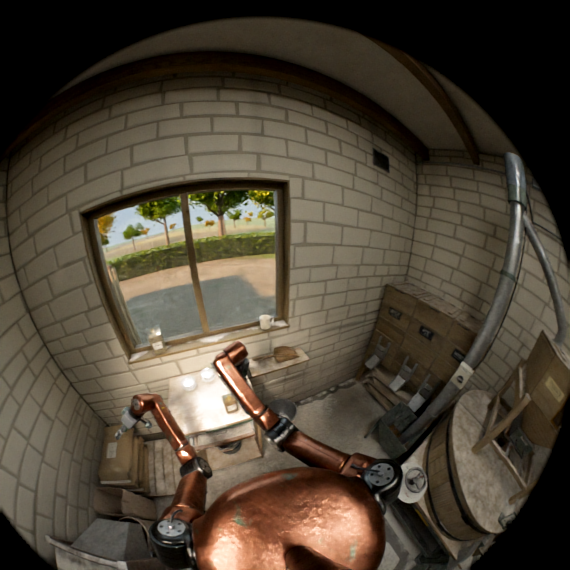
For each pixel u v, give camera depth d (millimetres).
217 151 612
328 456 388
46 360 670
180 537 174
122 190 549
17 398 327
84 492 522
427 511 422
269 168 740
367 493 218
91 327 817
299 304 1287
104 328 856
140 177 550
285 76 286
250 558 135
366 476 278
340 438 1542
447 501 328
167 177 609
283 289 1245
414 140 581
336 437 1559
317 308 1369
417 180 981
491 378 721
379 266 1385
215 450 1447
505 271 306
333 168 818
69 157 265
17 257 342
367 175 887
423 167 826
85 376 929
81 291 695
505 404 396
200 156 601
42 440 413
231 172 702
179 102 354
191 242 883
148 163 525
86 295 720
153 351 1097
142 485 951
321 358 1722
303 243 1054
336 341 1674
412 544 400
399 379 1459
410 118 370
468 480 288
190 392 1094
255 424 1145
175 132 472
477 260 744
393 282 1577
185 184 676
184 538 173
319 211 964
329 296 1350
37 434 392
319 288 1277
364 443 1442
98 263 717
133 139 405
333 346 1700
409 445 1046
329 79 283
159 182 606
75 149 258
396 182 966
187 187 713
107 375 1009
